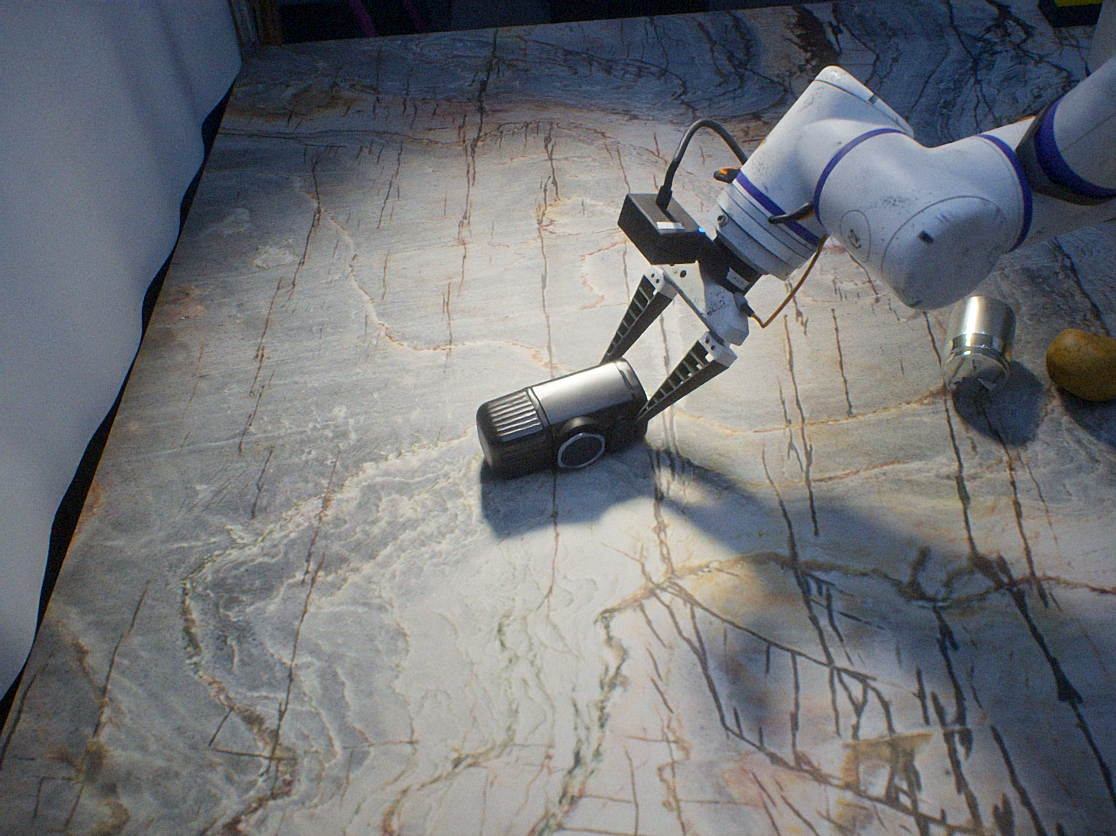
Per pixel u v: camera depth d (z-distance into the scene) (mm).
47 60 1120
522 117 1556
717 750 873
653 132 1506
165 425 1172
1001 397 1118
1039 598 950
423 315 1269
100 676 960
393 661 950
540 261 1324
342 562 1029
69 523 2206
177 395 1203
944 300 892
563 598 984
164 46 1417
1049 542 990
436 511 1064
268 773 886
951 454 1070
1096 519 1004
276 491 1096
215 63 1625
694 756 871
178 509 1088
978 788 837
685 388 1037
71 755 909
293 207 1439
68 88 1161
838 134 929
